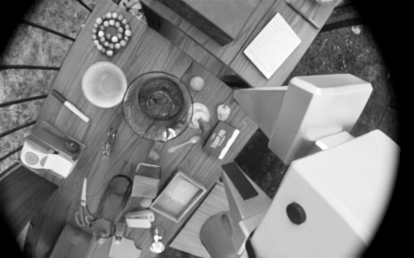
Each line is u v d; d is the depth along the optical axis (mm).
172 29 793
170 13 429
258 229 68
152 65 516
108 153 541
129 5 1162
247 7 365
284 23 461
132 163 595
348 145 52
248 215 107
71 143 506
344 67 1508
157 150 570
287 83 1481
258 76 506
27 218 415
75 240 594
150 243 705
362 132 1756
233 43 471
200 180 648
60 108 513
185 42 817
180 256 1893
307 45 497
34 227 618
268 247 63
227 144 598
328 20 936
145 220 606
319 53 1440
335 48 1444
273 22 457
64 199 600
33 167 445
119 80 496
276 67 495
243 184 123
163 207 657
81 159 567
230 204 124
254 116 82
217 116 587
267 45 474
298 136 54
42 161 454
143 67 514
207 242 718
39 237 634
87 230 650
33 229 620
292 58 503
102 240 626
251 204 113
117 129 555
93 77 472
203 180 650
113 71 479
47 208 601
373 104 1677
